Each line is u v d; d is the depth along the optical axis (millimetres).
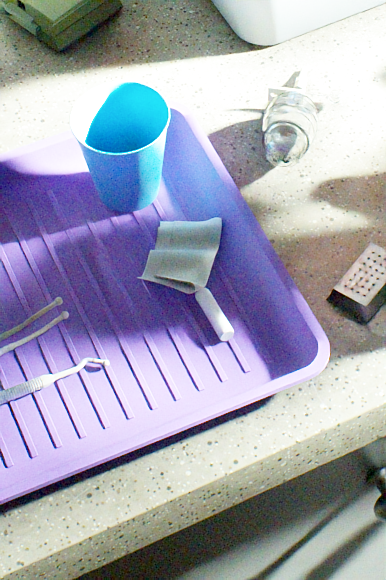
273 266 1045
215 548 1106
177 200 1110
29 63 1213
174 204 1108
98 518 949
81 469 949
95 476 968
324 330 1035
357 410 993
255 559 1143
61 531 944
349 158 1135
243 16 1191
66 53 1219
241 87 1187
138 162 1059
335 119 1161
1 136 1163
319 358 994
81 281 1066
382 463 1136
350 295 1039
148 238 1087
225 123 1163
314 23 1214
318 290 1057
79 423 989
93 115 1094
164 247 1080
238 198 1085
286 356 1019
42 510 954
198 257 1065
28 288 1064
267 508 1103
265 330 1033
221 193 1098
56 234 1094
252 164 1135
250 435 983
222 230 1090
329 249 1080
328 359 998
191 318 1041
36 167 1128
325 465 1100
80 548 945
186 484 962
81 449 978
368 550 1217
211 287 1058
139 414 993
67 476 947
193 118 1138
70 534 942
